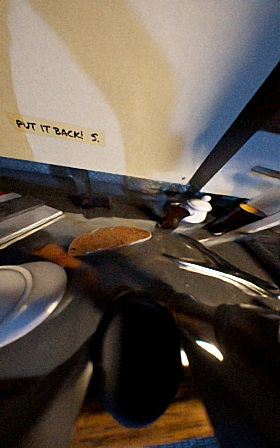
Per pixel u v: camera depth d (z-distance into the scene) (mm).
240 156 220
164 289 171
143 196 411
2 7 101
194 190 492
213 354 55
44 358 106
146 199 397
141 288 167
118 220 282
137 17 103
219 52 118
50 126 179
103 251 206
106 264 187
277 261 218
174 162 228
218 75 131
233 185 286
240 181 274
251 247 270
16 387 93
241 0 96
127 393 52
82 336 121
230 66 125
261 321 56
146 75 132
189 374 112
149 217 314
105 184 440
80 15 103
